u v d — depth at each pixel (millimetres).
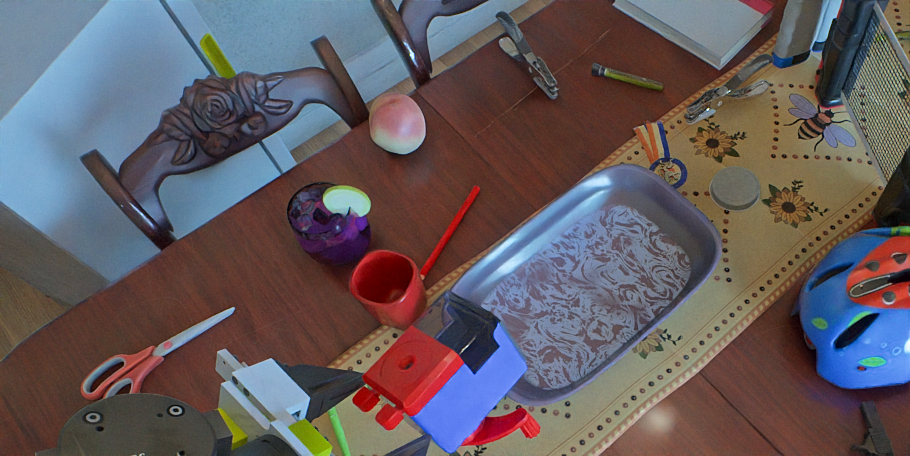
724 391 855
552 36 1065
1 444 841
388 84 2010
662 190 903
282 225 948
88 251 1074
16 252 1207
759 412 845
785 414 844
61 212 1012
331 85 984
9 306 1779
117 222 1103
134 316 901
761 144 987
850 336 880
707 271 856
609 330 875
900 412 843
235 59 1679
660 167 969
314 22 1747
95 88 995
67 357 881
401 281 881
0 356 1729
